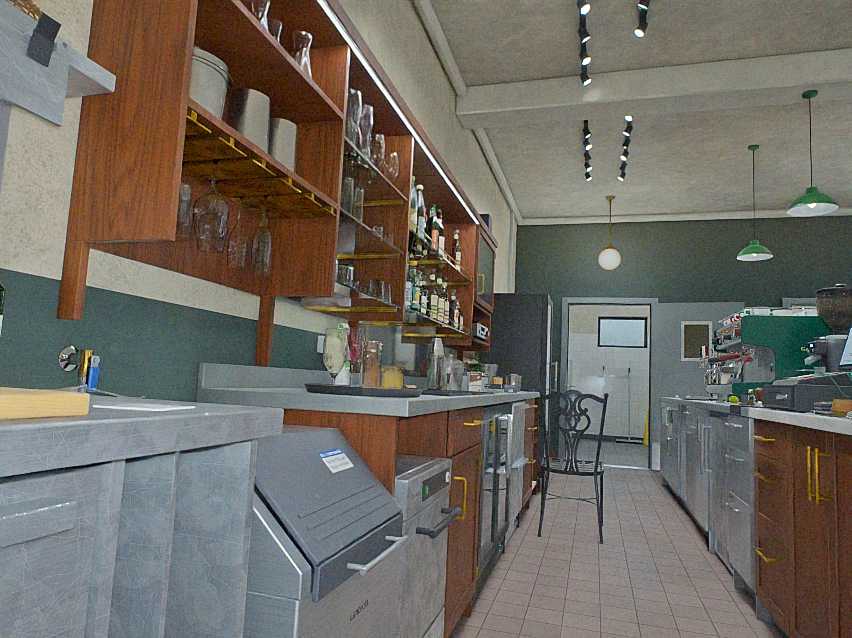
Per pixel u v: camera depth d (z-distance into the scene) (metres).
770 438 2.285
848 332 2.597
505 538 3.282
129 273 1.346
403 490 1.430
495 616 2.344
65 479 0.539
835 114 4.503
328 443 1.294
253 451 0.839
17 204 1.083
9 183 1.068
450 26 3.627
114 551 0.597
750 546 2.488
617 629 2.276
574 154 5.522
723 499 3.105
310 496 1.061
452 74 4.025
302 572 0.896
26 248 1.102
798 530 1.976
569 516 4.230
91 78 0.942
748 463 2.540
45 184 1.137
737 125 4.766
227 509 0.831
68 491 0.543
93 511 0.570
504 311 5.301
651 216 7.214
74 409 0.547
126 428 0.558
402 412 1.404
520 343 5.226
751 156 5.368
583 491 5.283
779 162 5.473
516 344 5.235
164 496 0.721
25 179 1.097
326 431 1.335
